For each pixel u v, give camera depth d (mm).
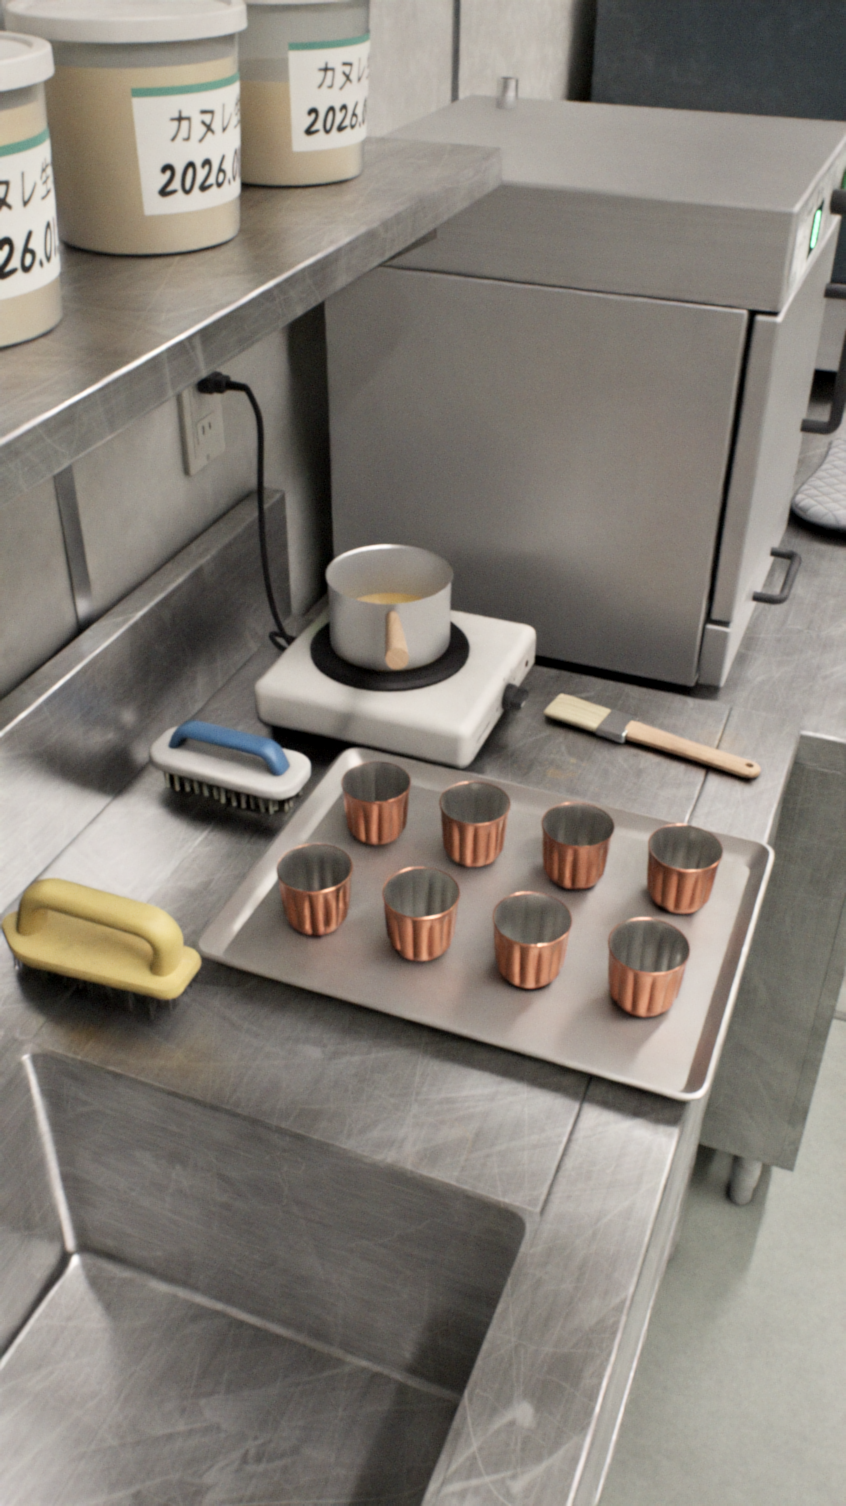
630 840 1164
